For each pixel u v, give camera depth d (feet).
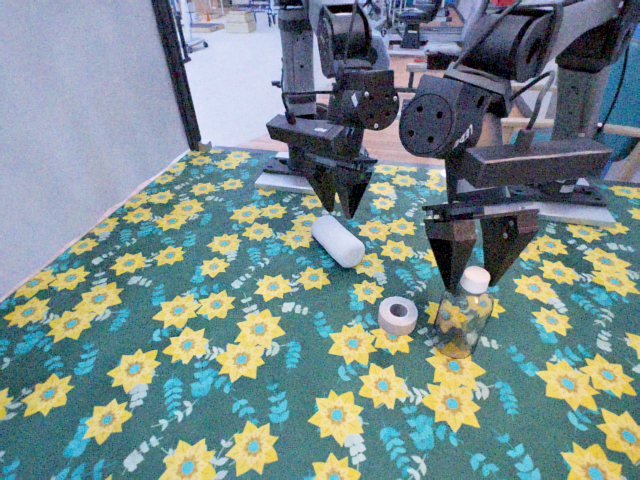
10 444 1.308
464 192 1.244
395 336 1.666
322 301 1.845
